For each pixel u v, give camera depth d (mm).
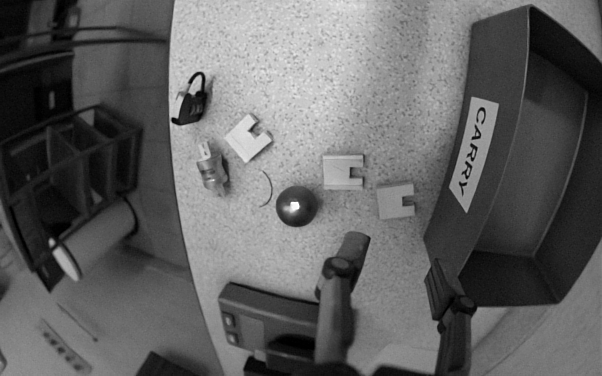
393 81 201
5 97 801
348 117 227
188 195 313
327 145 245
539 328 208
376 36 185
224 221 319
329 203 274
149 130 1281
